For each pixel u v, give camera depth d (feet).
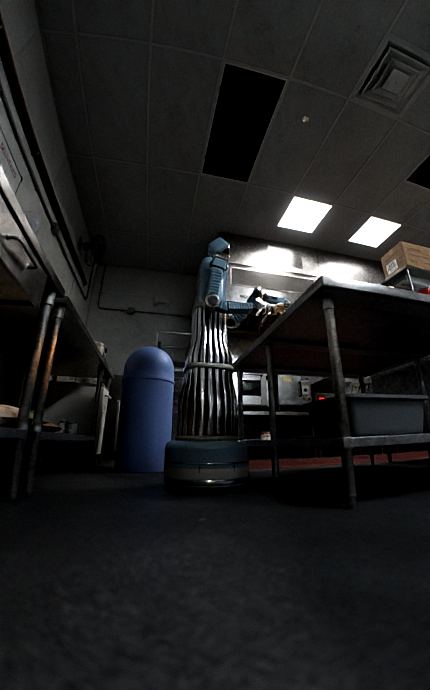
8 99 5.247
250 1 5.413
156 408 7.356
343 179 10.484
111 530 2.268
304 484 4.842
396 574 1.380
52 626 0.939
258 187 10.986
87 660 0.779
